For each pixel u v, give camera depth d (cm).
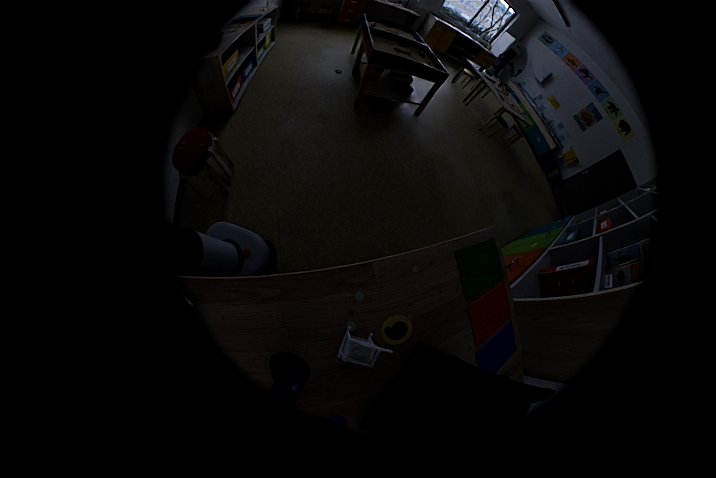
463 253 38.0
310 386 13.9
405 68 130.3
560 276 61.1
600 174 241.4
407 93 175.0
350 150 138.6
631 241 40.8
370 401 16.2
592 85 221.0
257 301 17.0
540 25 275.0
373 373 19.6
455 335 28.9
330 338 19.9
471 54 376.4
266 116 111.2
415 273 31.4
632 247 36.9
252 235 63.2
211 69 49.6
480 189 197.6
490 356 29.0
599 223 90.0
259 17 73.1
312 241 99.2
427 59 161.1
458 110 256.5
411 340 25.2
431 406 11.7
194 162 43.6
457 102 269.1
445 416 9.3
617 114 184.9
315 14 218.0
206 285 12.7
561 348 28.1
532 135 367.1
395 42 149.3
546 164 354.7
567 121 307.9
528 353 38.1
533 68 351.3
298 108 129.3
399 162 157.1
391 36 144.3
